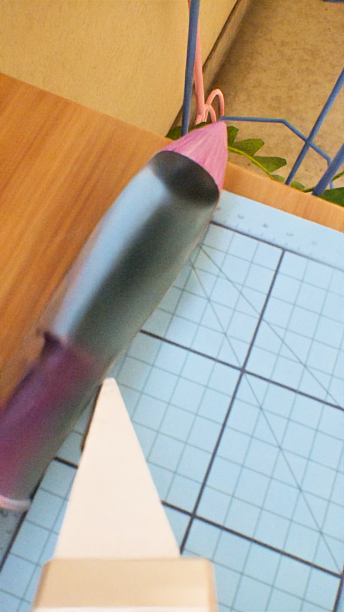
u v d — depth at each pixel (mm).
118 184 187
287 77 1156
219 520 150
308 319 171
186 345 166
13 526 147
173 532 148
